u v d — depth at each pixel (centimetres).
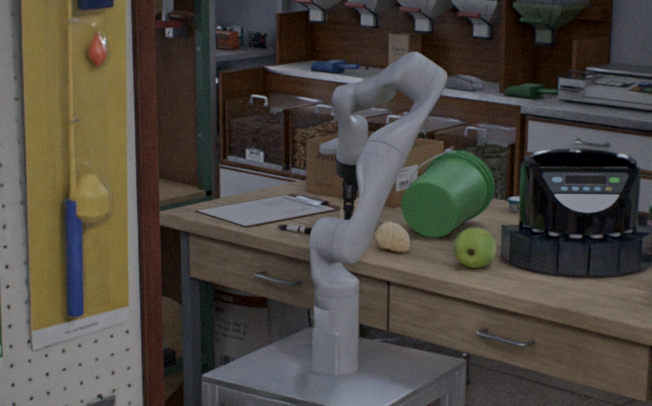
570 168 315.2
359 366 300.9
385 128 299.6
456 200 337.2
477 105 567.9
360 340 317.5
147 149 180.3
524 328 299.4
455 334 312.3
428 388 293.3
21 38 164.5
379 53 637.2
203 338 414.3
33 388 174.6
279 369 298.8
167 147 413.1
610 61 563.1
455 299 310.5
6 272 168.6
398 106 595.2
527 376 493.0
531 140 520.2
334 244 288.2
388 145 296.4
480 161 351.6
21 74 165.4
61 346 176.7
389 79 307.1
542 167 315.7
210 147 400.9
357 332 296.9
